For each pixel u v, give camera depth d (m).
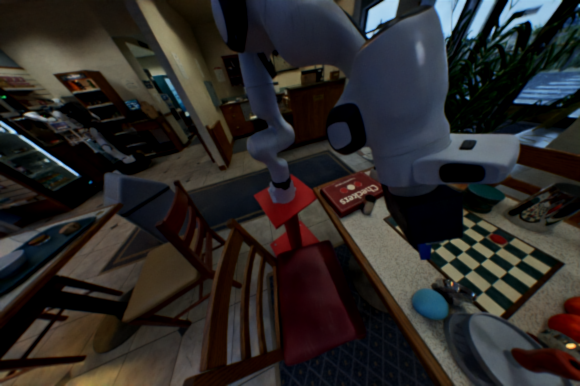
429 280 0.378
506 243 0.416
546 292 0.331
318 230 1.393
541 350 0.199
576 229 0.424
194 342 0.890
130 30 2.717
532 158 0.608
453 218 0.168
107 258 1.484
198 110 2.145
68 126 1.849
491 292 0.340
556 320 0.276
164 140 3.940
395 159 0.167
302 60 0.266
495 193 0.484
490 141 0.132
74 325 1.053
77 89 2.753
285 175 0.673
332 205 0.608
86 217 0.828
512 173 1.620
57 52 2.598
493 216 0.491
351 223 0.548
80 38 2.591
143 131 3.517
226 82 3.652
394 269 0.409
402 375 0.695
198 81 2.495
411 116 0.139
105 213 0.832
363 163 2.214
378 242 0.476
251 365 0.348
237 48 0.319
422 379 0.678
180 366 0.820
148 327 0.982
